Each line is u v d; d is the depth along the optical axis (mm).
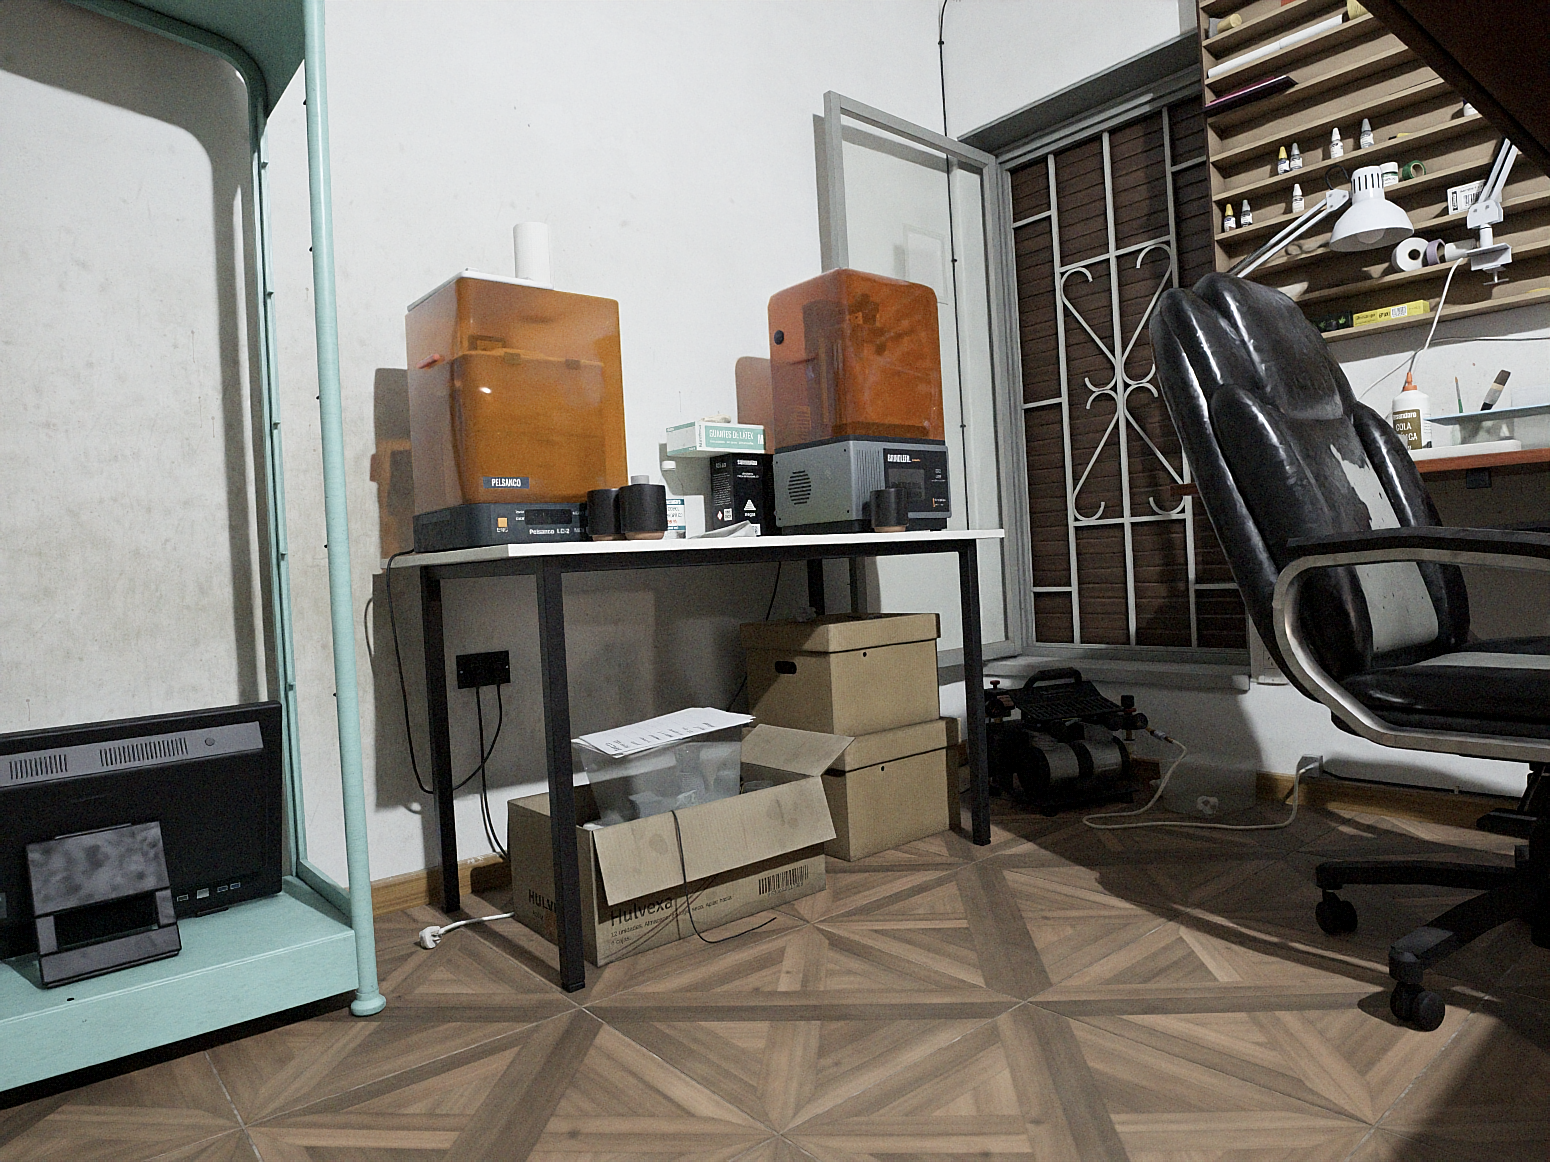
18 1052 1228
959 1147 1087
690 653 2476
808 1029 1391
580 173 2307
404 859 2004
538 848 1797
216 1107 1244
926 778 2323
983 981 1516
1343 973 1458
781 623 2323
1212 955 1556
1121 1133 1094
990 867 2070
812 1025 1402
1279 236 2244
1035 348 3224
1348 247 2147
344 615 1500
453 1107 1225
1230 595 2763
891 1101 1190
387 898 1968
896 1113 1163
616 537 1727
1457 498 2123
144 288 1731
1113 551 3042
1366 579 1480
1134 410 2967
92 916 1454
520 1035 1415
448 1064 1338
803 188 2763
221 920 1573
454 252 2105
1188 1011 1373
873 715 2256
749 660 2418
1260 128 2401
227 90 1823
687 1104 1209
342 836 1927
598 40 2346
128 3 1657
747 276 2625
